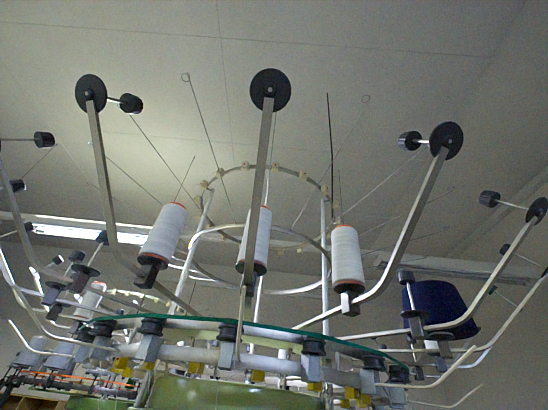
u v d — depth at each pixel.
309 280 6.132
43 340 2.546
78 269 0.726
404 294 0.956
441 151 0.510
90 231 2.836
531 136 2.978
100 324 0.783
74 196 4.724
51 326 5.326
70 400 2.728
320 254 5.406
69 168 4.149
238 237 2.809
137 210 4.860
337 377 0.713
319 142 3.279
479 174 3.467
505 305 3.738
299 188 3.956
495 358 3.818
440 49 2.368
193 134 3.385
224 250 5.701
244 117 3.115
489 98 2.704
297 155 3.474
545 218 3.290
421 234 4.608
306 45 2.456
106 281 5.965
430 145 0.509
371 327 5.505
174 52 2.627
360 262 0.668
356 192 3.896
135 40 2.578
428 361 5.133
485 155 3.233
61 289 0.885
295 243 2.783
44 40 2.669
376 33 2.325
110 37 2.581
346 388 0.848
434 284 0.895
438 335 0.848
